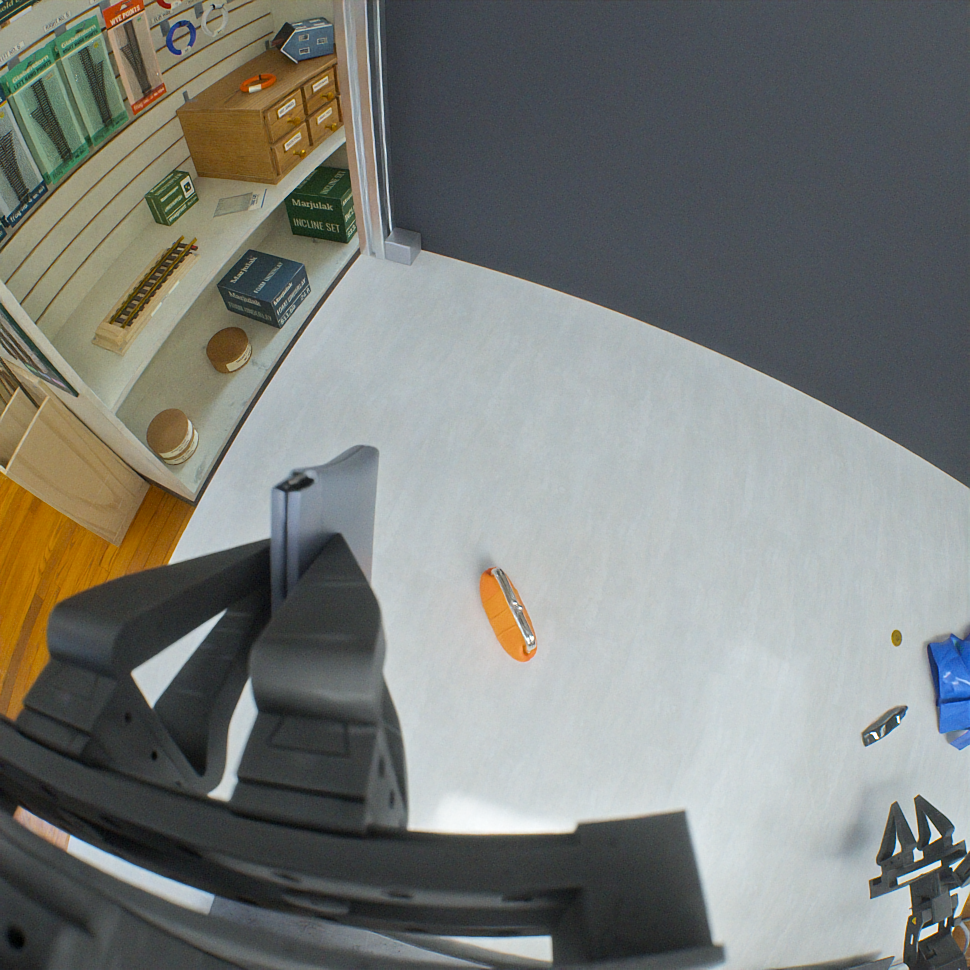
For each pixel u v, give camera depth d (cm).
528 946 35.5
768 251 49.0
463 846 5.4
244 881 6.0
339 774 5.9
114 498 125.4
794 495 58.1
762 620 51.3
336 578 10.3
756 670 48.9
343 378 60.4
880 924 32.3
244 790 5.5
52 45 48.1
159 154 102.2
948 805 39.3
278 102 100.1
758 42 29.2
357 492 15.7
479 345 63.6
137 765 6.7
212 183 119.3
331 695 6.7
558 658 48.9
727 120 37.9
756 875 38.5
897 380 54.0
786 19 25.7
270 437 56.6
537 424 59.5
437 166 56.1
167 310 98.9
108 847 5.9
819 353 57.7
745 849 40.1
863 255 42.7
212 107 96.8
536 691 47.4
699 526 55.6
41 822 89.7
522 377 62.0
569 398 61.2
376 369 61.2
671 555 54.0
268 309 146.0
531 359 63.2
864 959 29.7
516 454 57.7
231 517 52.4
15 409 91.1
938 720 45.3
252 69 107.5
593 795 43.1
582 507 55.6
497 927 5.7
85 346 94.1
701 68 34.2
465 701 46.6
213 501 52.9
